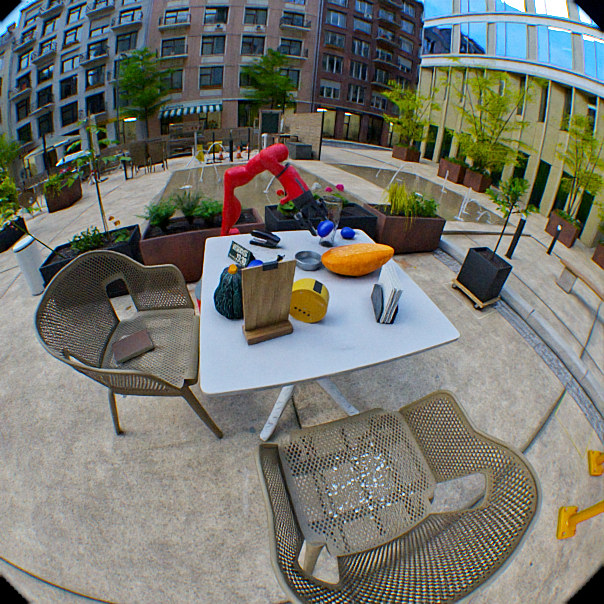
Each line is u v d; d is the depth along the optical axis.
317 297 0.613
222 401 1.218
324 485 0.574
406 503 0.532
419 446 0.657
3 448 0.533
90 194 4.890
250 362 0.559
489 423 1.104
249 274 0.481
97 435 0.902
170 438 1.005
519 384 1.308
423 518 0.465
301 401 1.263
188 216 1.848
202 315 0.664
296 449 0.672
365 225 2.263
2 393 0.798
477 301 1.923
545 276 2.923
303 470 0.615
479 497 0.759
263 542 0.680
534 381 1.311
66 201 4.043
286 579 0.221
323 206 0.869
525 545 0.417
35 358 1.131
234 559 0.598
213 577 0.509
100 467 0.774
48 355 1.189
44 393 0.963
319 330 0.654
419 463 0.634
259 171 0.853
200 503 0.782
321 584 0.246
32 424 0.771
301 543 0.401
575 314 2.107
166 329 0.989
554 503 0.533
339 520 0.492
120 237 1.551
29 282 1.545
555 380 1.286
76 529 0.457
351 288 0.810
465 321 1.848
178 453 0.953
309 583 0.246
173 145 8.967
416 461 0.650
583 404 1.020
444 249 2.897
